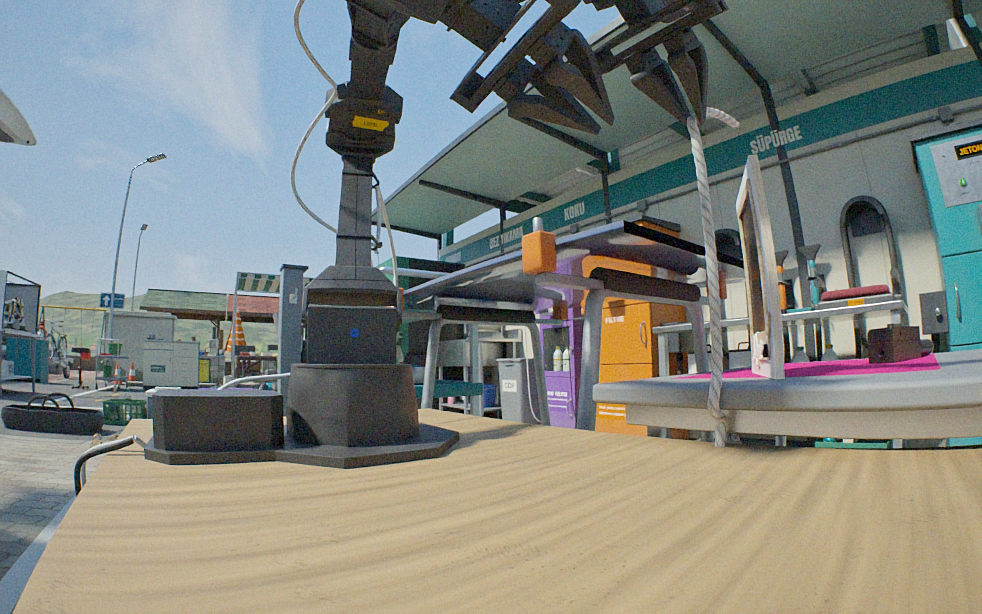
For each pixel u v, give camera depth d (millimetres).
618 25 1979
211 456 291
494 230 4788
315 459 314
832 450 264
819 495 183
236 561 142
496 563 157
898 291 1451
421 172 3941
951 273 1135
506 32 256
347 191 516
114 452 279
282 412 353
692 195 2758
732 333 2481
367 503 231
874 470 197
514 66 295
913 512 126
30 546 764
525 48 274
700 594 117
